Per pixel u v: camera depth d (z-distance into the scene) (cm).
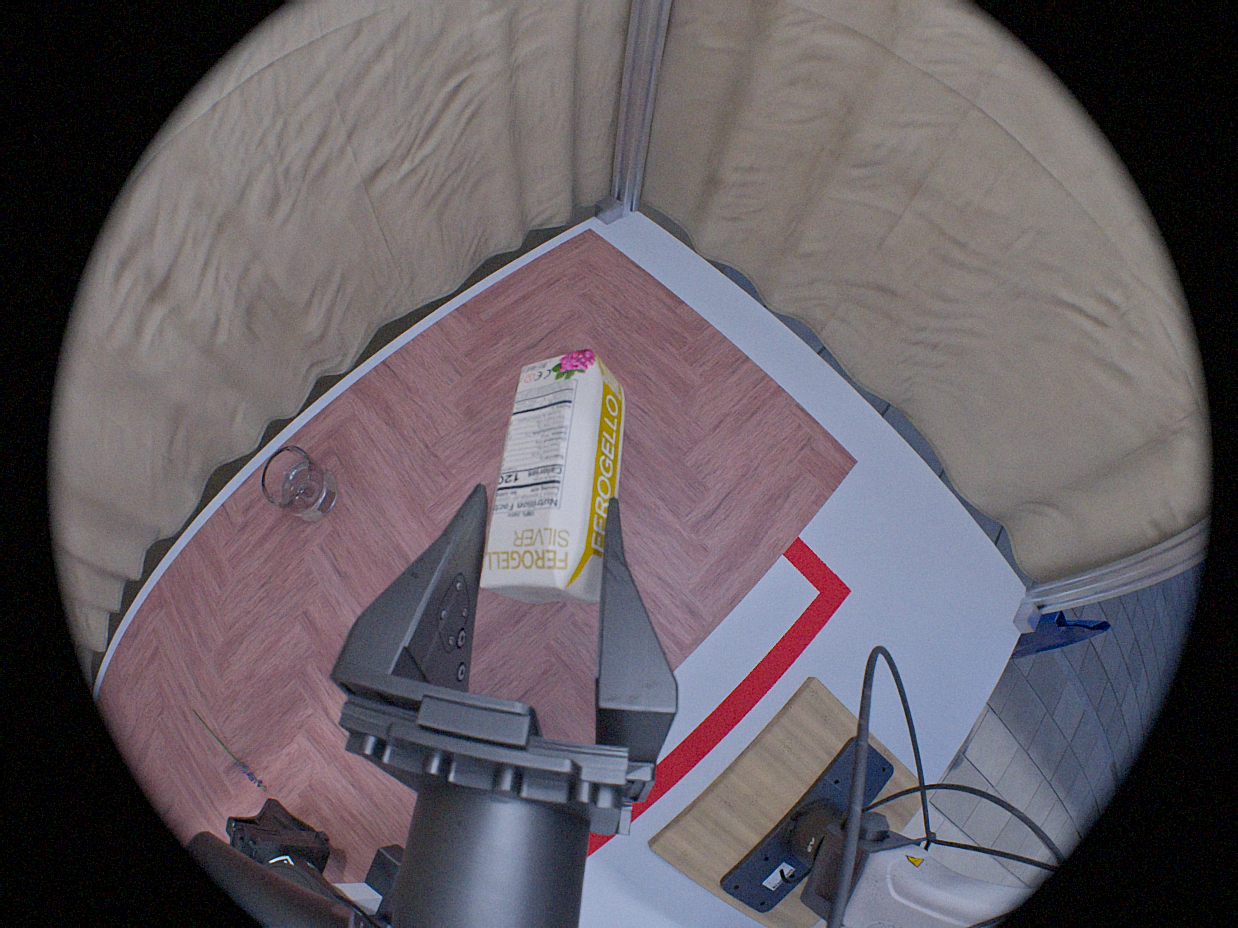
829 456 49.6
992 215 27.2
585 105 44.2
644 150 50.2
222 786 28.9
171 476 34.5
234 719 32.5
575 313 52.6
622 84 41.2
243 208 23.8
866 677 15.4
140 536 34.2
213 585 37.0
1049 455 36.1
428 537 42.2
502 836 9.6
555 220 56.7
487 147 39.8
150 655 32.1
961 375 42.3
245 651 35.5
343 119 25.7
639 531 44.6
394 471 44.0
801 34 26.9
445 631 14.2
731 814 34.8
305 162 26.6
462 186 41.9
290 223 29.3
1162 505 24.2
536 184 50.3
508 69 32.5
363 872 29.2
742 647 41.9
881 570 45.8
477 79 31.7
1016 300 31.3
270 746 32.5
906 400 51.1
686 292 55.6
